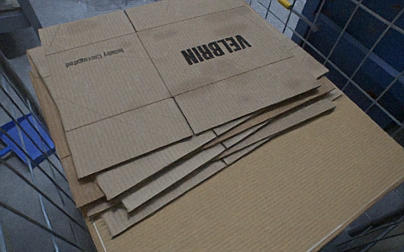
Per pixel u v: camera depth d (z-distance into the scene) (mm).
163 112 510
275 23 1758
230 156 514
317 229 459
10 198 1046
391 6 920
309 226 460
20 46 1496
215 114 517
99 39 607
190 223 450
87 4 1740
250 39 641
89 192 435
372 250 866
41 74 552
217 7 702
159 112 510
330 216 472
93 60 571
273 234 450
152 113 507
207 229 447
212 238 440
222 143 512
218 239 440
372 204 491
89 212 434
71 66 558
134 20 651
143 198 444
